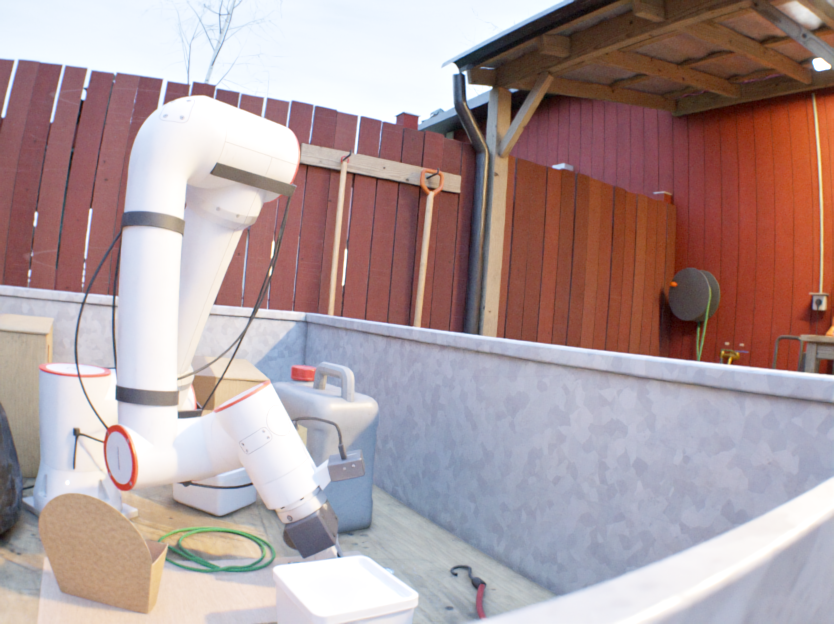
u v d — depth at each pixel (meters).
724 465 0.516
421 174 2.841
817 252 2.983
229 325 1.459
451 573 0.753
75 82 2.080
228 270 2.462
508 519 0.797
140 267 0.626
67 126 2.077
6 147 1.941
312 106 2.634
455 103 2.910
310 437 0.851
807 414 0.443
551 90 3.307
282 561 0.735
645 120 4.283
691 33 2.233
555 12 2.318
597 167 4.732
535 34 2.484
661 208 3.908
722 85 3.321
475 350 0.897
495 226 3.043
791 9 2.057
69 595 0.514
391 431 1.116
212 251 0.788
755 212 3.404
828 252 2.913
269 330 1.513
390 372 1.139
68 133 2.082
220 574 0.663
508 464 0.812
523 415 0.796
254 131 0.742
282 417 0.679
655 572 0.071
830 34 2.313
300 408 0.873
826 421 0.424
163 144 0.639
